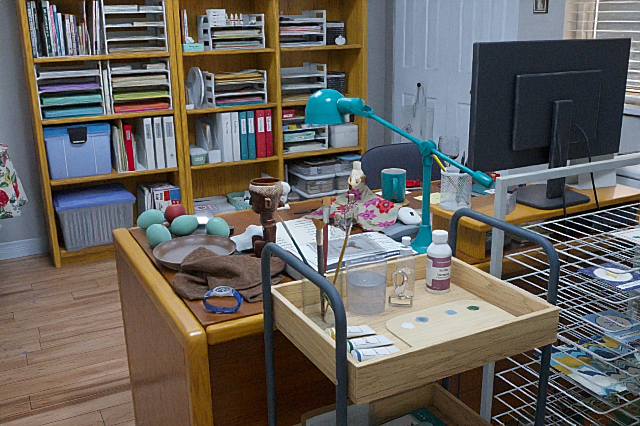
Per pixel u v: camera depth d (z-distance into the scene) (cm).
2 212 304.7
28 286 339.9
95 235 367.8
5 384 247.8
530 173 150.5
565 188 183.3
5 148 311.4
